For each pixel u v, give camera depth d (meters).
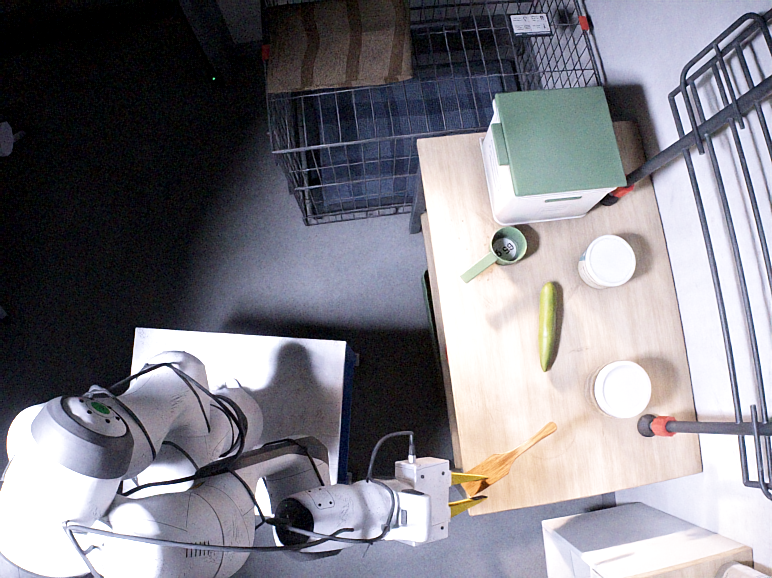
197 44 1.772
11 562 0.479
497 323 1.131
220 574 0.584
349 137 1.864
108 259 1.839
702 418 1.080
